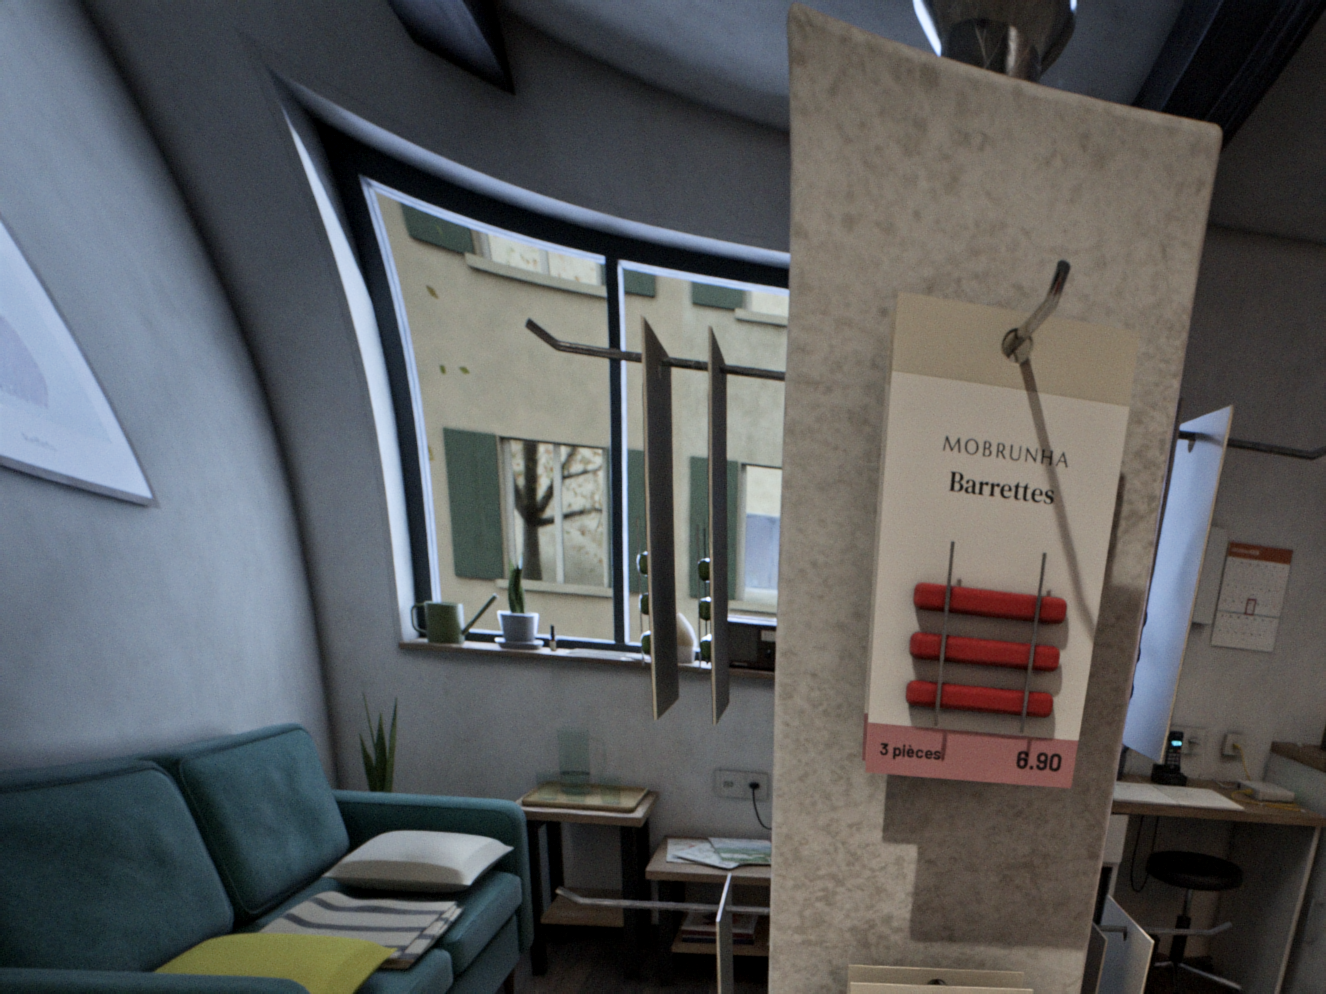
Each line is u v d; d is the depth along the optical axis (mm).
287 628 2755
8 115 2232
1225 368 3027
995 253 334
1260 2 1842
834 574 368
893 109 315
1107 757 413
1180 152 331
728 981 512
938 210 326
